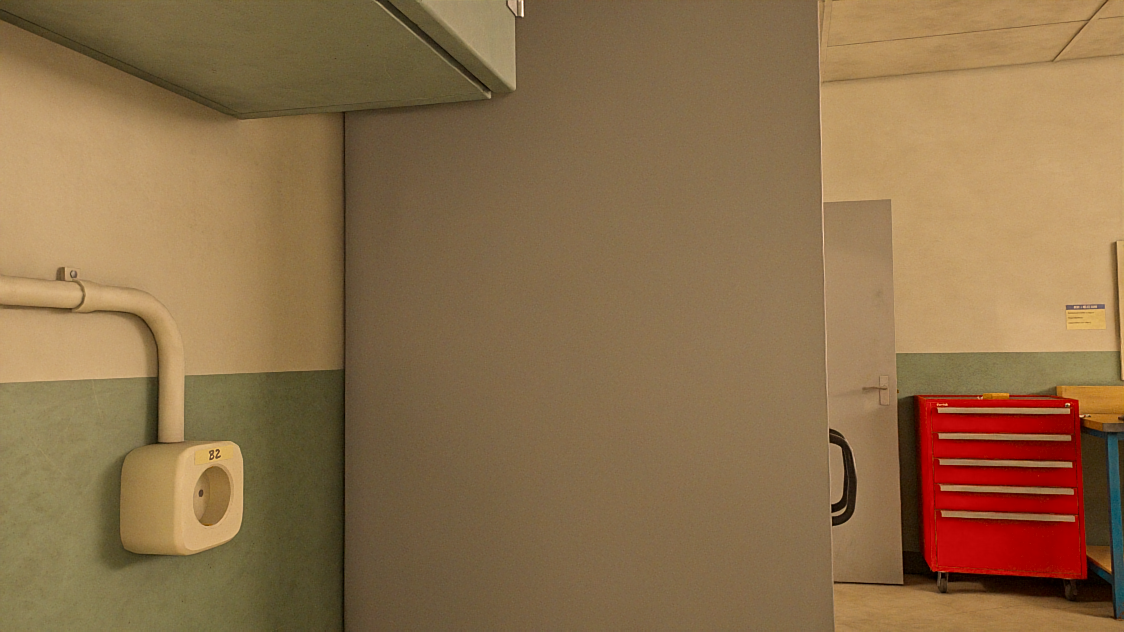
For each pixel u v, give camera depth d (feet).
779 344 2.467
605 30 2.630
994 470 14.278
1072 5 13.180
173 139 2.062
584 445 2.592
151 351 1.975
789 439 2.449
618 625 2.545
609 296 2.593
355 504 2.766
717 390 2.504
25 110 1.671
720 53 2.542
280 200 2.483
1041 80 15.735
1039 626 12.879
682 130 2.560
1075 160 15.546
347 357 2.794
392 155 2.785
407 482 2.726
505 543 2.639
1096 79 15.522
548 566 2.604
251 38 1.723
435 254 2.735
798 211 2.469
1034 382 15.553
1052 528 14.040
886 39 14.433
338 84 2.014
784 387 2.459
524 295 2.658
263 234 2.399
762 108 2.506
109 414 1.852
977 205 15.901
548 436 2.621
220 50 1.789
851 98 16.517
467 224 2.713
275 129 2.468
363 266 2.794
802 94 2.481
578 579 2.580
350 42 1.747
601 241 2.606
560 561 2.595
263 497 2.373
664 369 2.543
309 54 1.815
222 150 2.237
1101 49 15.134
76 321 1.774
